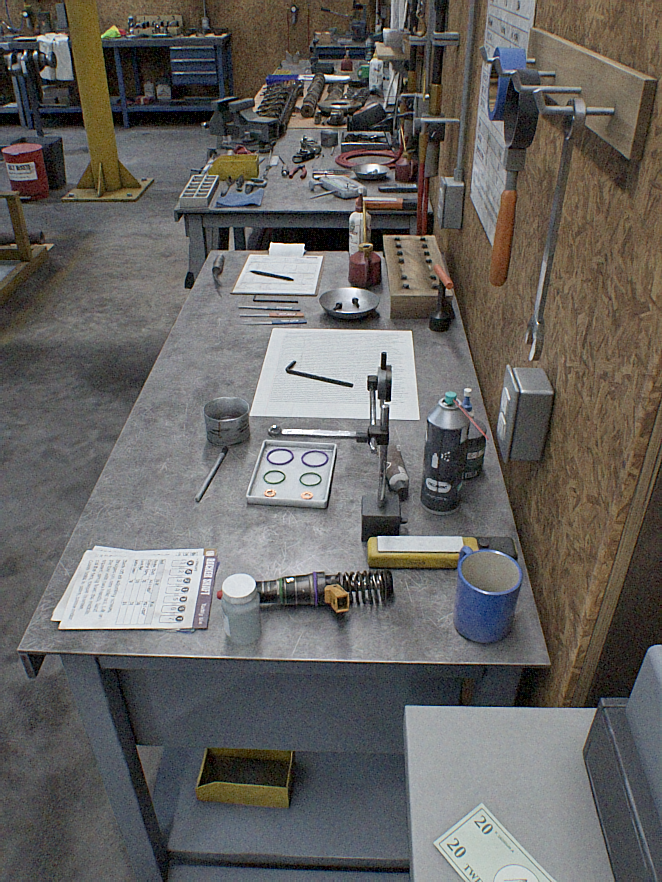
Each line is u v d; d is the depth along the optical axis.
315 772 1.532
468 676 0.995
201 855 1.398
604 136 0.736
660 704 0.619
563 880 0.663
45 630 0.977
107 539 1.129
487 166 1.461
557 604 0.931
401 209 2.515
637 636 0.825
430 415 1.102
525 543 1.113
